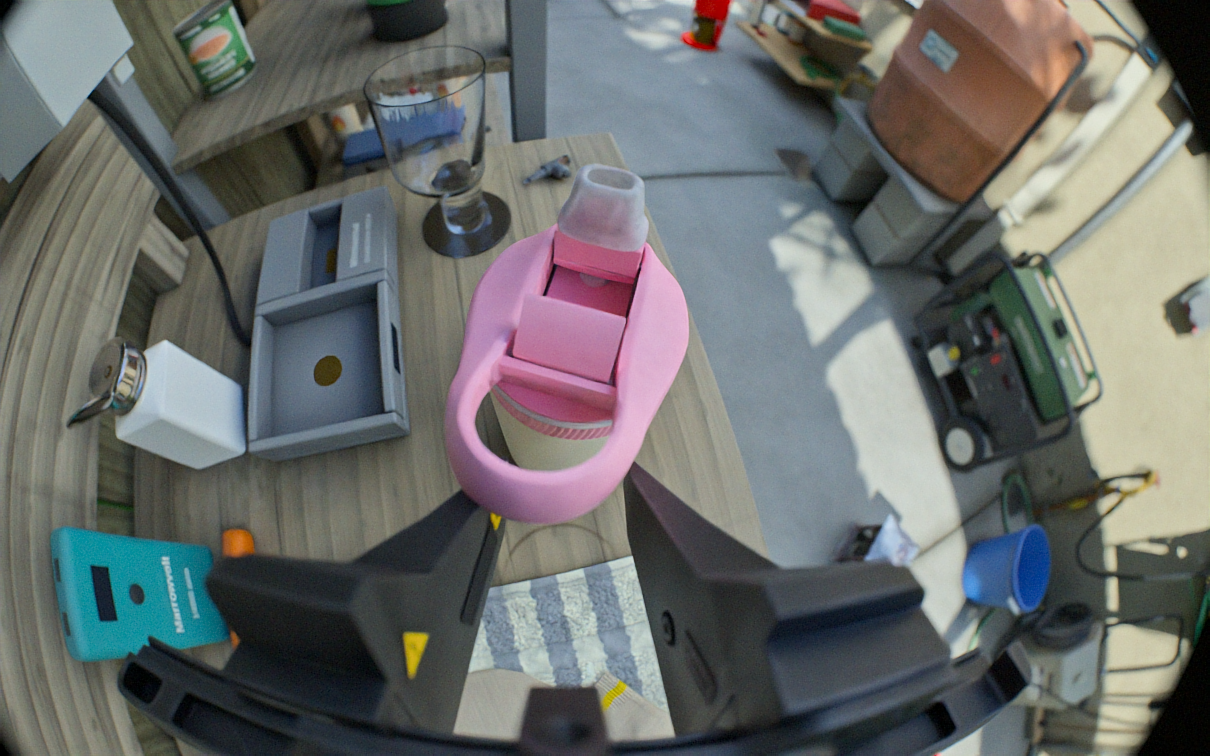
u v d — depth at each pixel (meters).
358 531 0.248
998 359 0.918
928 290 1.423
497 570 0.246
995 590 0.836
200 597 0.195
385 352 0.256
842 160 1.394
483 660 0.221
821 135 1.728
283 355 0.275
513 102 0.374
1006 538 0.886
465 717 0.205
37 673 0.058
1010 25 0.436
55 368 0.138
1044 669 0.622
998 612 0.951
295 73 0.326
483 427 0.277
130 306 0.306
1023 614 0.924
